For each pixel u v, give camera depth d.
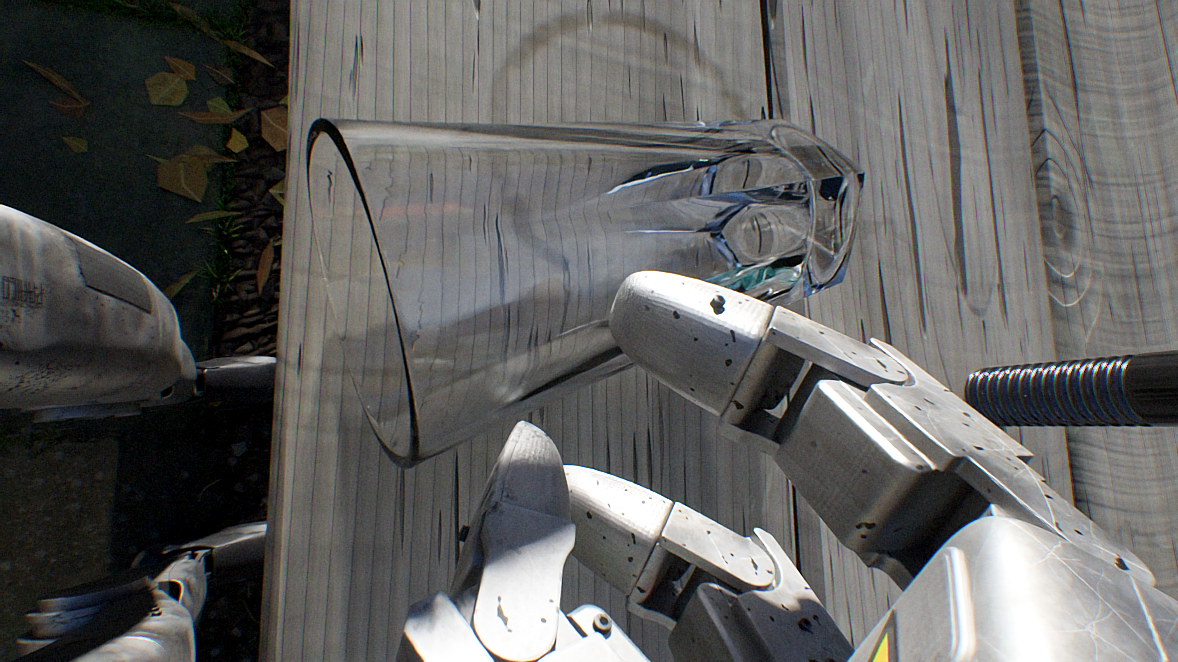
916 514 0.106
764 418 0.136
